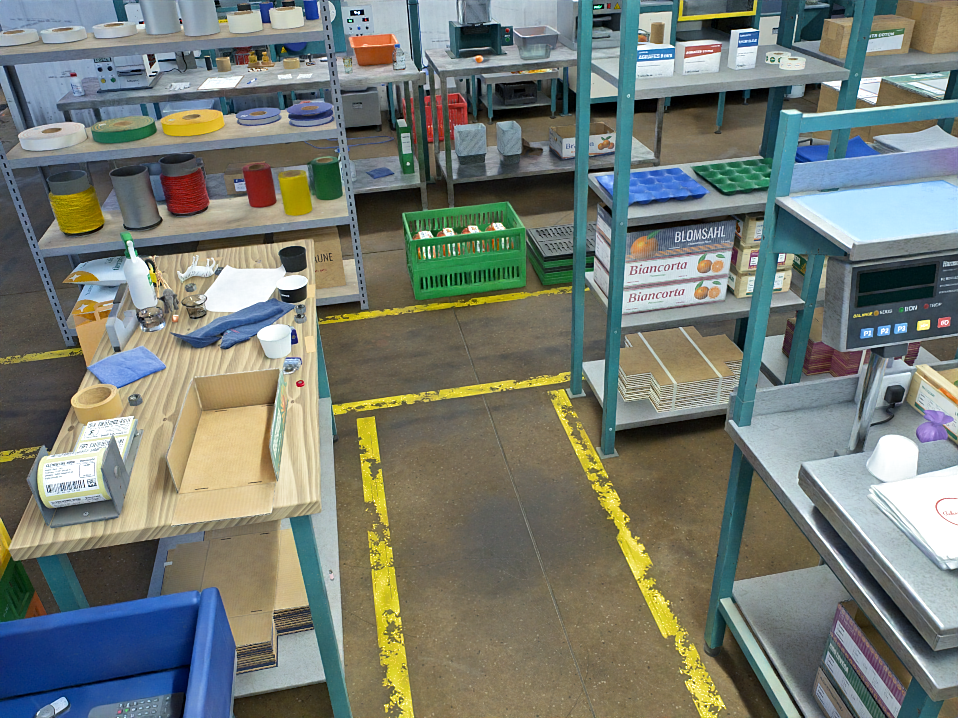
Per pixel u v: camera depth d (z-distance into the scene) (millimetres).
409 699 2177
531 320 3968
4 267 4822
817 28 7414
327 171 3981
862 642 1625
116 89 4726
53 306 3820
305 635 2106
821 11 7321
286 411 1875
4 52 3292
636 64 2290
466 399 3401
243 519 1606
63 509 1616
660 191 2675
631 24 2229
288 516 1623
